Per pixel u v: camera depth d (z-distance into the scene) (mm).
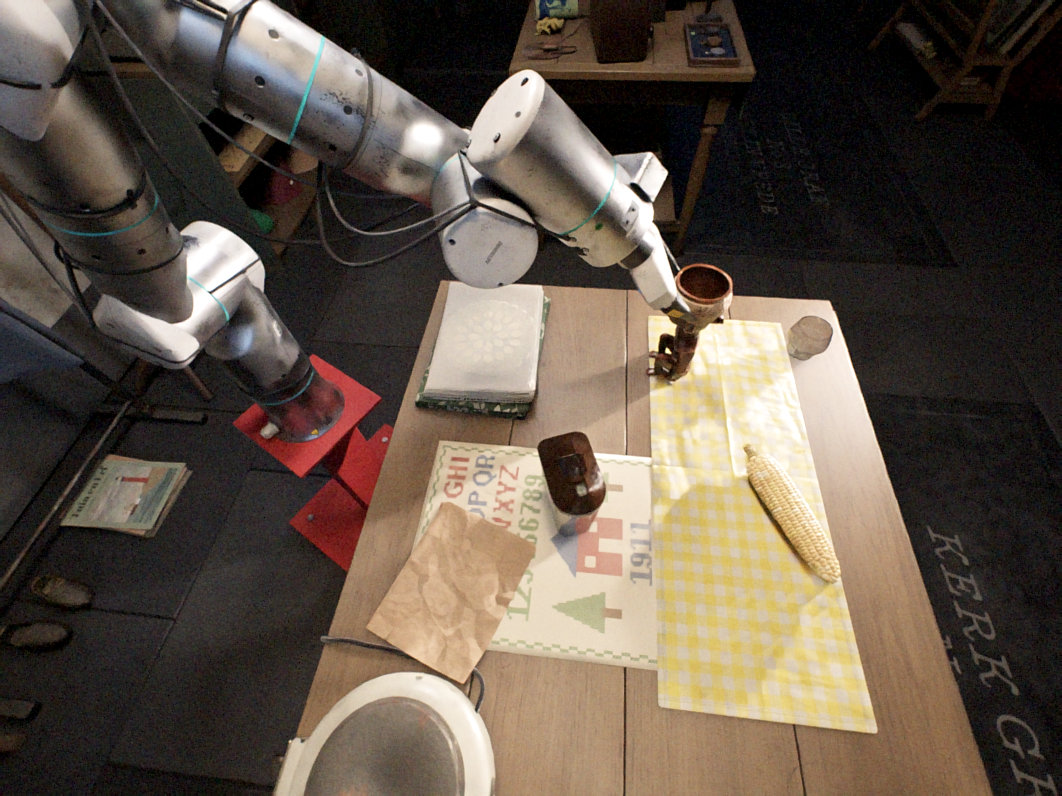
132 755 1145
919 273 1980
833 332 839
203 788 1106
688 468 701
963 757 505
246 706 1194
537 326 821
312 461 936
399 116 468
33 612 1336
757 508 664
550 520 664
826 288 1949
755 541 638
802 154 2502
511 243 476
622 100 1580
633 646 573
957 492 1447
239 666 1244
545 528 658
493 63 3241
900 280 1961
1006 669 1187
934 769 501
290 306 1986
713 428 737
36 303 1498
